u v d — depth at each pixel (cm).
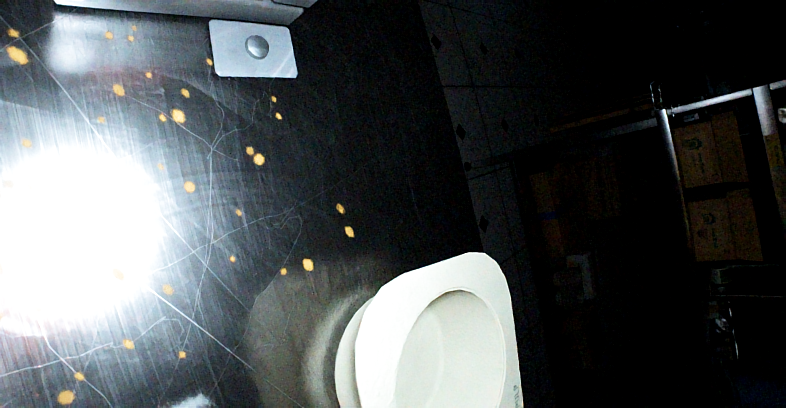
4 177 10.3
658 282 457.4
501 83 226.3
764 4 695.8
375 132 21.3
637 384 191.6
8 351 9.8
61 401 10.4
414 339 20.5
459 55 200.1
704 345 122.1
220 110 15.6
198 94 15.0
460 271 17.6
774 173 113.0
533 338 209.7
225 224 15.1
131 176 12.9
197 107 14.9
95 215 11.9
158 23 14.2
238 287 15.0
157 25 14.1
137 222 12.8
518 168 171.2
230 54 15.8
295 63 18.1
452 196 25.0
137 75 13.4
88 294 11.4
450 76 191.0
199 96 15.0
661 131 121.8
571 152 287.5
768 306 381.8
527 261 215.2
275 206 16.7
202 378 13.4
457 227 24.8
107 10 12.9
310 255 17.5
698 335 123.1
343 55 20.6
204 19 15.5
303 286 17.0
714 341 142.9
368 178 20.5
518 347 197.7
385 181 21.2
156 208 13.4
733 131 109.8
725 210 117.3
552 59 294.4
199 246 14.2
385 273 20.2
